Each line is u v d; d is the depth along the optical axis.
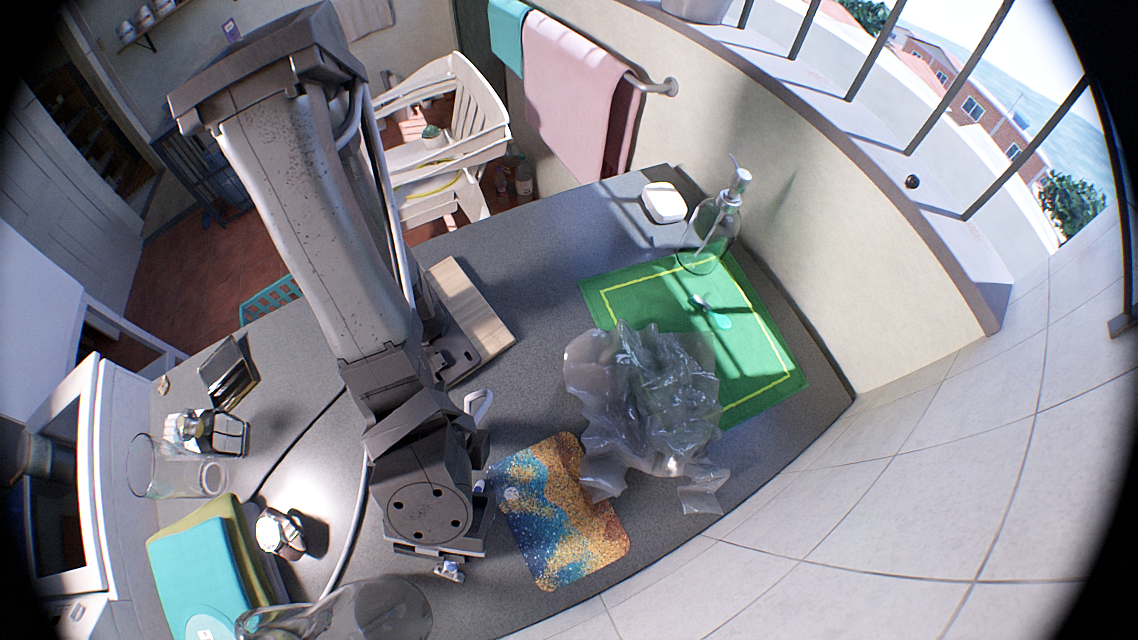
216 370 0.432
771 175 0.498
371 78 1.865
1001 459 0.103
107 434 0.316
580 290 0.529
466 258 0.551
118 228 1.381
